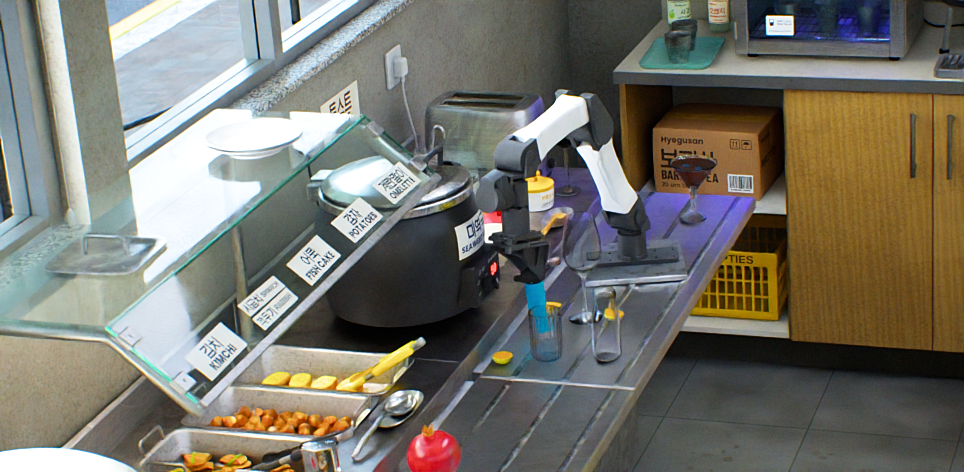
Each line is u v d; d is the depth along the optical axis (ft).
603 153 14.721
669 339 14.287
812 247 19.466
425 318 14.092
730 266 21.556
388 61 16.813
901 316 19.426
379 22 16.514
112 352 12.974
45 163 12.460
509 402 13.467
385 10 16.736
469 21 18.602
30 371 12.098
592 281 15.116
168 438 12.924
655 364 13.974
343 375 13.971
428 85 17.751
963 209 18.862
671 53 19.391
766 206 19.619
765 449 18.655
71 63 12.340
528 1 20.093
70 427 12.550
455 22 18.275
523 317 14.734
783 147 21.023
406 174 13.177
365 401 12.959
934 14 20.024
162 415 13.256
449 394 13.466
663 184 20.064
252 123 13.110
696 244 15.751
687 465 18.482
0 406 11.821
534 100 16.556
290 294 11.564
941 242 19.042
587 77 21.476
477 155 16.516
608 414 13.203
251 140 12.916
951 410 19.095
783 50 19.198
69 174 12.571
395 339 14.090
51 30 12.248
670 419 19.341
